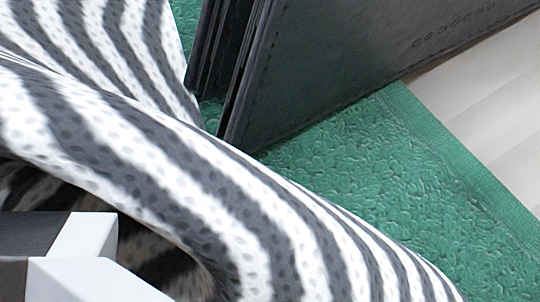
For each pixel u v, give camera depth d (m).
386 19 0.202
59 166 0.134
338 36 0.194
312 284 0.149
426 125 0.224
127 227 0.157
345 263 0.156
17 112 0.132
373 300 0.159
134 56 0.197
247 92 0.185
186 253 0.155
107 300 0.108
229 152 0.149
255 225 0.144
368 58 0.210
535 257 0.212
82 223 0.130
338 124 0.218
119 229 0.157
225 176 0.144
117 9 0.201
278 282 0.145
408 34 0.215
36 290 0.117
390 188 0.212
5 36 0.172
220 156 0.146
